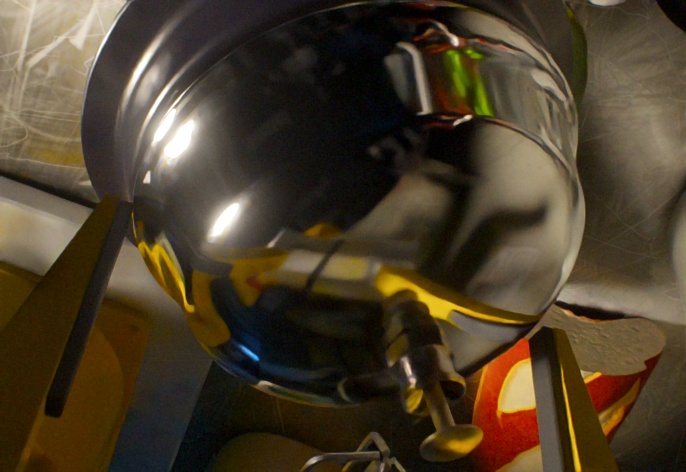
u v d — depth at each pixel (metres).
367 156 0.087
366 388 0.108
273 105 0.092
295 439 0.431
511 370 0.345
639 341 0.343
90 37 0.309
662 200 0.325
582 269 0.348
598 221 0.334
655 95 0.300
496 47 0.099
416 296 0.094
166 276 0.112
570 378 0.116
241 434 0.433
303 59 0.092
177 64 0.101
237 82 0.094
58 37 0.311
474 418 0.386
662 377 0.379
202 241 0.094
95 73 0.110
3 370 0.084
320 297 0.093
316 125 0.088
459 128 0.089
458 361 0.108
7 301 0.338
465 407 0.404
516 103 0.096
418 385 0.093
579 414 0.112
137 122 0.107
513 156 0.092
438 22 0.095
